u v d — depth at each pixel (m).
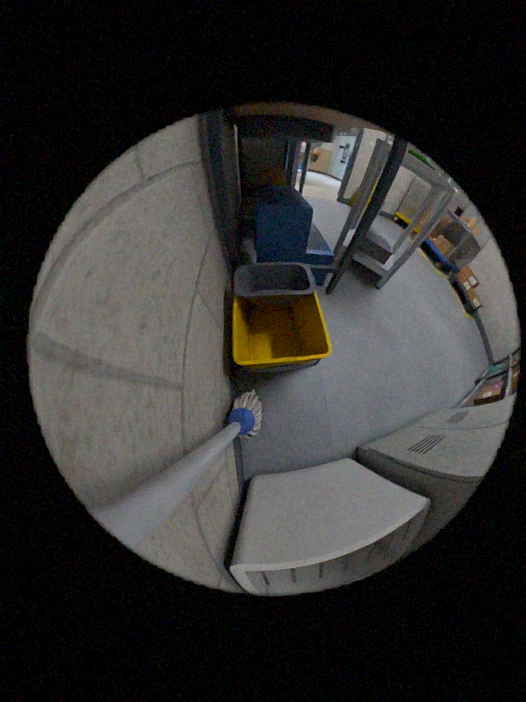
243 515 0.243
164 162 0.072
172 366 0.170
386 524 0.119
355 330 0.709
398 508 0.146
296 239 0.510
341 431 0.534
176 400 0.168
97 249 0.051
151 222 0.105
